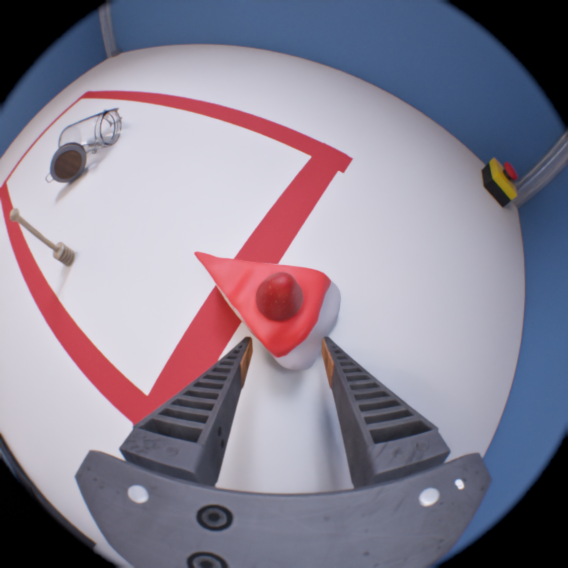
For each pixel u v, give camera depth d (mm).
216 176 236
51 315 171
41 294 175
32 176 222
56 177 190
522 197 286
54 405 141
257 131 263
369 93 340
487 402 187
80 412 148
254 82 309
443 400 187
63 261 177
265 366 186
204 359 183
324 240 224
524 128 171
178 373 177
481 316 221
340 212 236
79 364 163
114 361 171
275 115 278
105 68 376
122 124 260
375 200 247
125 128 256
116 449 144
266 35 334
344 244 225
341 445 170
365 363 194
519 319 229
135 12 215
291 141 262
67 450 126
